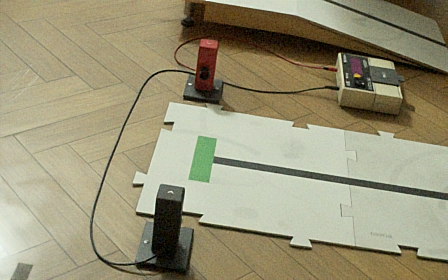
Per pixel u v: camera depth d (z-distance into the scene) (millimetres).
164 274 862
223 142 1119
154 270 865
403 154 1164
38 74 1227
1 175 978
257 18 1431
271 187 1036
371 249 952
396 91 1275
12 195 945
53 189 969
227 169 1058
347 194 1048
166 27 1461
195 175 1035
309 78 1357
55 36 1358
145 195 979
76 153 1047
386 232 984
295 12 1429
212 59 1209
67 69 1256
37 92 1176
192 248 909
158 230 863
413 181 1101
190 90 1237
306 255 928
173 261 872
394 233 985
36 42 1327
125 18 1471
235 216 968
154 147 1088
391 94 1262
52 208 935
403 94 1358
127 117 1145
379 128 1234
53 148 1049
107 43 1363
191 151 1085
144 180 1007
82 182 991
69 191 970
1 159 1008
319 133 1183
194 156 1075
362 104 1271
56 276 833
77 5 1495
